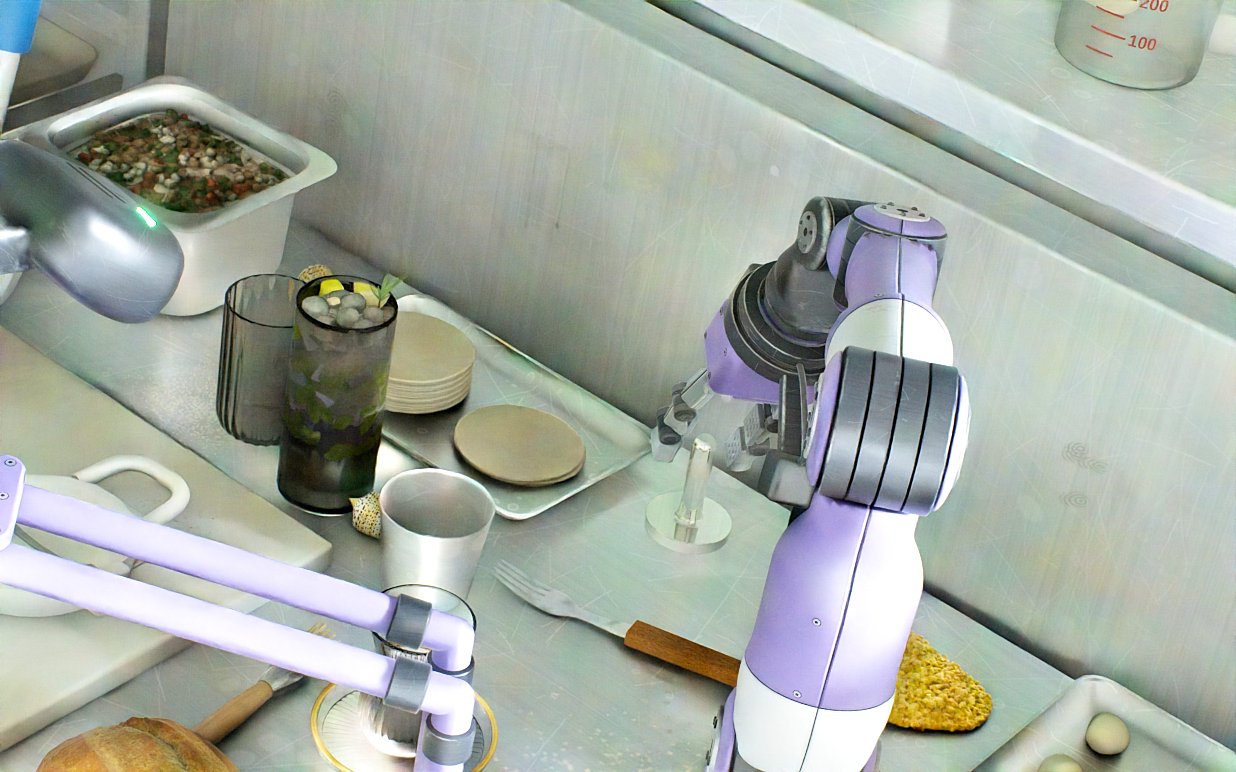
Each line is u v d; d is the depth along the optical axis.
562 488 1.828
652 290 1.877
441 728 1.212
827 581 1.180
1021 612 1.769
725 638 1.727
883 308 1.207
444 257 1.998
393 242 2.027
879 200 1.725
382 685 1.201
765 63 1.808
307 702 1.614
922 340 1.186
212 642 1.195
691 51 1.805
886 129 1.755
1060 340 1.674
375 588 1.713
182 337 1.914
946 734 1.682
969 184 1.710
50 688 1.561
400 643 1.241
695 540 1.794
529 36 1.867
